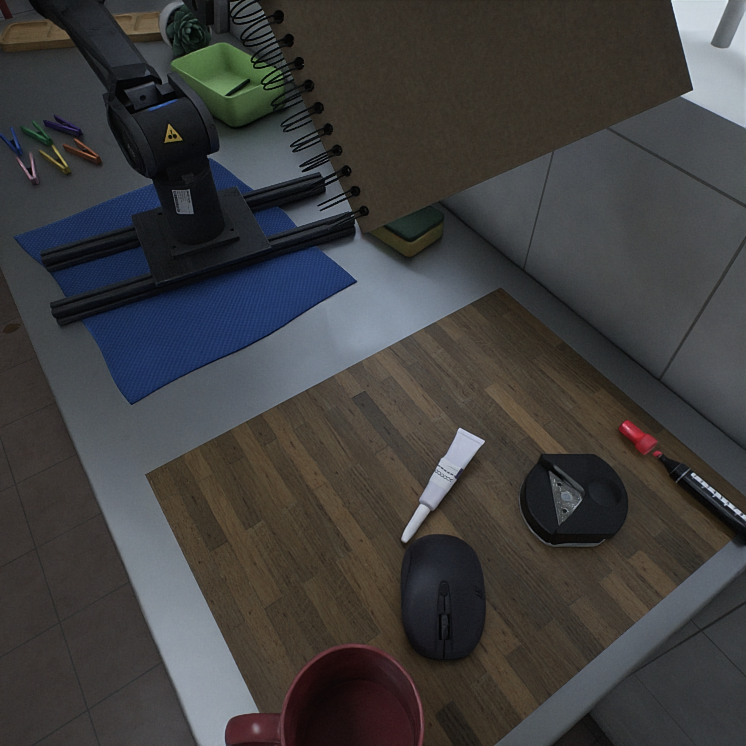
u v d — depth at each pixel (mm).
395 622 451
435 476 509
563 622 449
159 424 568
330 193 795
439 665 432
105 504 517
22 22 1122
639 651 437
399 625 449
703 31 516
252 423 565
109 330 644
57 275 700
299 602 461
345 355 618
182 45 1008
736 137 426
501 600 460
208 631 450
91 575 1333
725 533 490
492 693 420
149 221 719
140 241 696
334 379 597
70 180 823
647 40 291
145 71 613
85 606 1291
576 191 576
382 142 339
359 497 516
